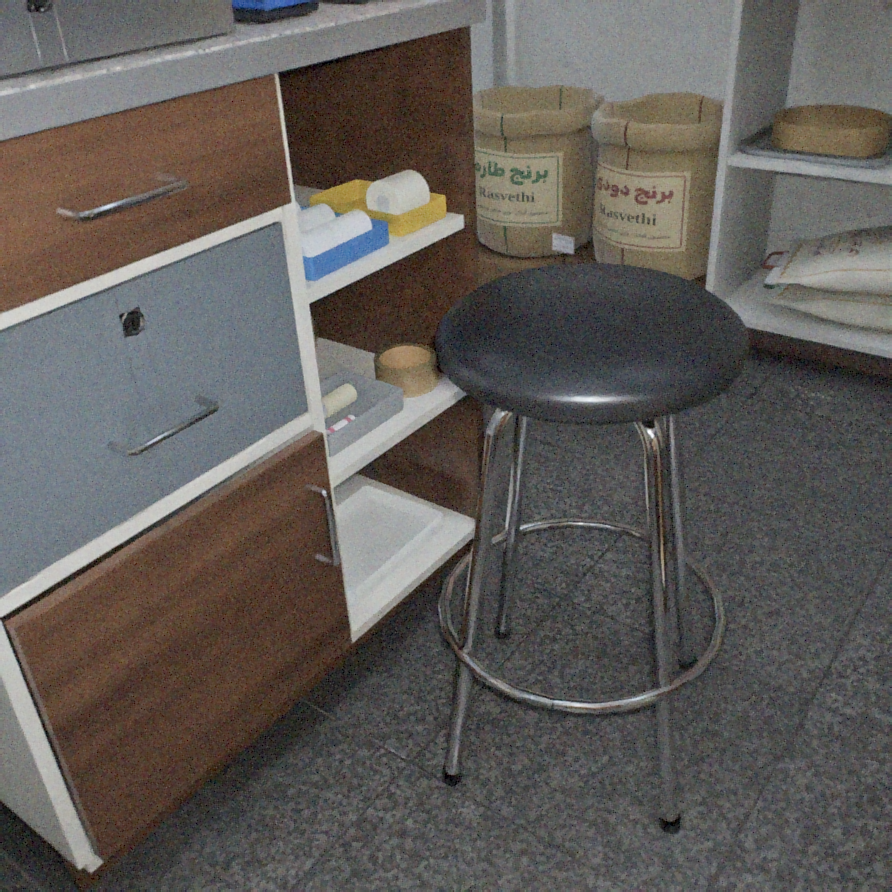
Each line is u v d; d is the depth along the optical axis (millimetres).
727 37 2333
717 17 2327
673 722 1098
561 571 1600
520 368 902
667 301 1008
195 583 1038
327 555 1219
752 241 2370
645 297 1020
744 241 2322
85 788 991
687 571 1277
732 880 1101
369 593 1421
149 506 989
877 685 1347
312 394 1135
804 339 2205
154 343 930
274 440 1110
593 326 961
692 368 894
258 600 1133
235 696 1148
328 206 1228
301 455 1123
